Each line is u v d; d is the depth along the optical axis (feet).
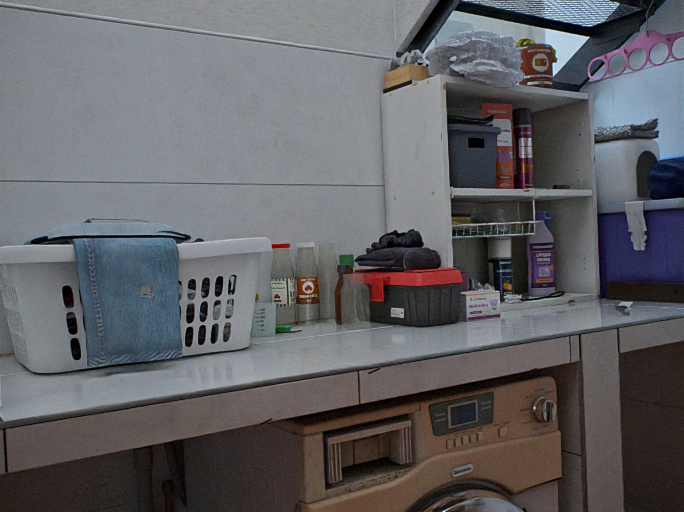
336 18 6.168
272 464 3.915
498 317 5.642
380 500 3.826
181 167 5.357
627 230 6.634
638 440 7.561
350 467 4.033
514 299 6.211
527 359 4.378
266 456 3.974
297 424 3.655
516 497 4.474
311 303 5.682
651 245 6.437
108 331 3.713
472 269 6.976
